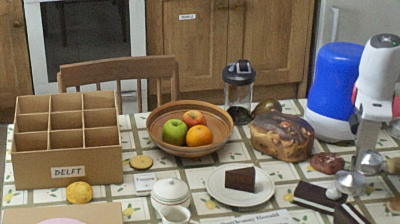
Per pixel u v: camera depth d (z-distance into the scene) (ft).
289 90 11.673
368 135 5.510
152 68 7.406
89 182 6.170
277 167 6.248
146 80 11.044
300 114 6.989
